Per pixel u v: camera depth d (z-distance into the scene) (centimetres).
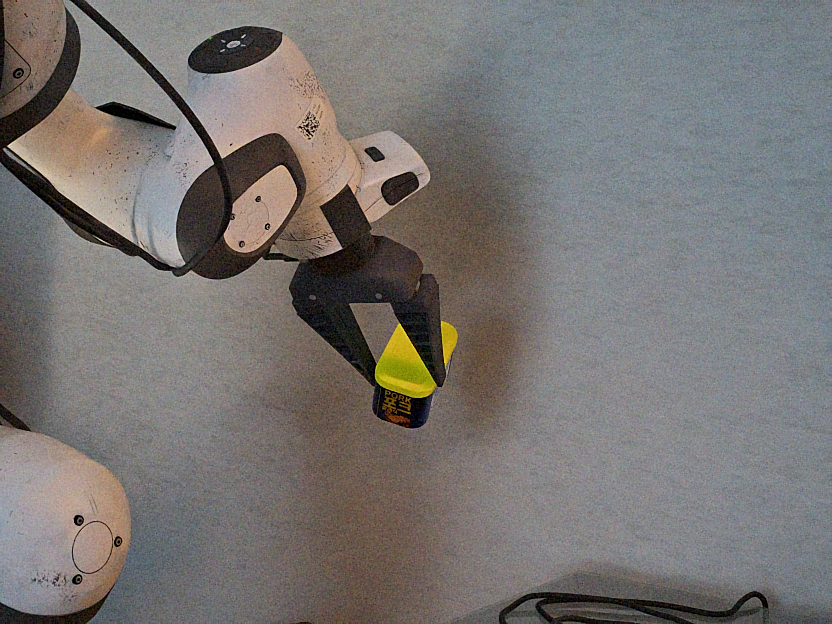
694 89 143.3
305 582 171.6
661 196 145.7
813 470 139.1
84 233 113.8
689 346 145.0
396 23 160.9
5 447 85.5
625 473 149.4
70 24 95.6
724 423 143.6
